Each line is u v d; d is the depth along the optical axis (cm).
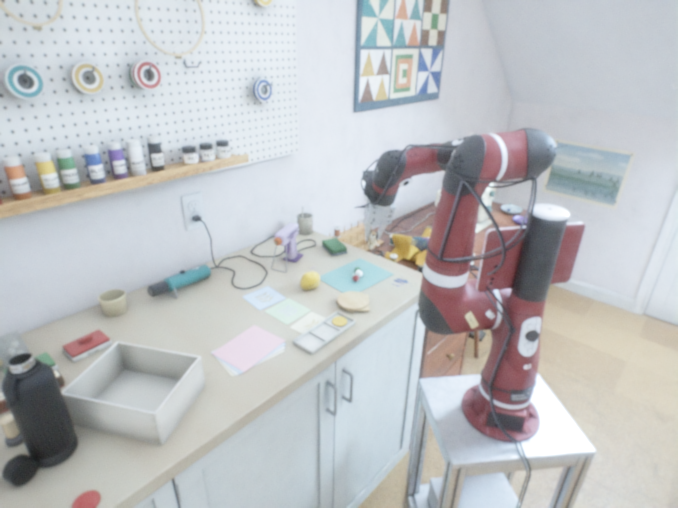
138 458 78.3
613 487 173.0
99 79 100.4
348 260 148.2
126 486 73.5
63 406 75.3
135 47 106.8
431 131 228.7
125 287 128.4
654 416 206.0
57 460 76.1
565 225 94.8
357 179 194.7
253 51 131.4
